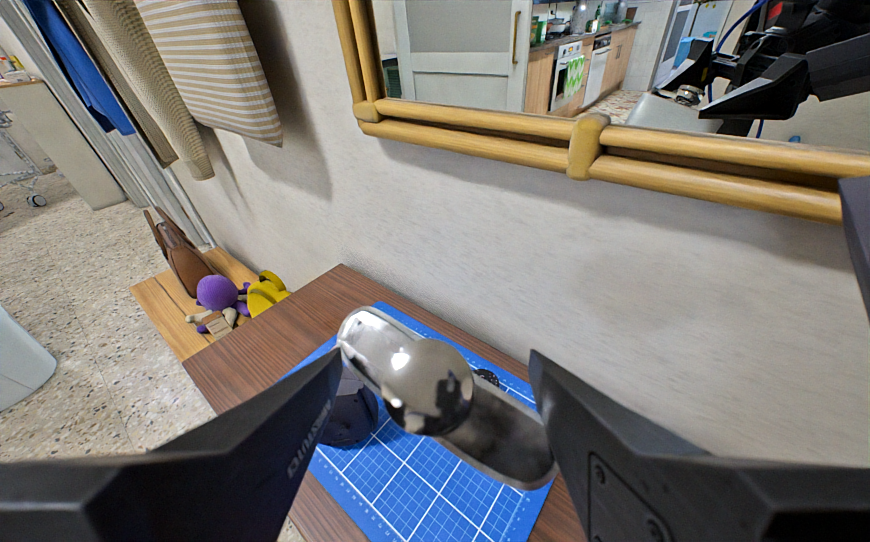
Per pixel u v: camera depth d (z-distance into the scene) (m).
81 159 2.760
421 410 0.096
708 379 0.310
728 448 0.336
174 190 2.079
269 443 0.078
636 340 0.338
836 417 0.258
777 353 0.261
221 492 0.064
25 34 2.145
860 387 0.238
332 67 0.413
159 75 0.686
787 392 0.271
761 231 0.227
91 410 1.344
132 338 1.652
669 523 0.059
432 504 0.331
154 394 1.385
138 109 0.737
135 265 2.183
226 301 1.019
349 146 0.477
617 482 0.073
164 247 1.073
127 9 0.629
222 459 0.064
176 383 1.421
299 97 0.492
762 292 0.245
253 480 0.073
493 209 0.368
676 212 0.254
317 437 0.102
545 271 0.367
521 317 0.434
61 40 0.823
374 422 0.359
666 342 0.318
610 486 0.075
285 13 0.416
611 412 0.081
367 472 0.359
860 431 0.252
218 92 0.470
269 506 0.080
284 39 0.444
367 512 0.330
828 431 0.267
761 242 0.230
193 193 1.284
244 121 0.473
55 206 3.077
